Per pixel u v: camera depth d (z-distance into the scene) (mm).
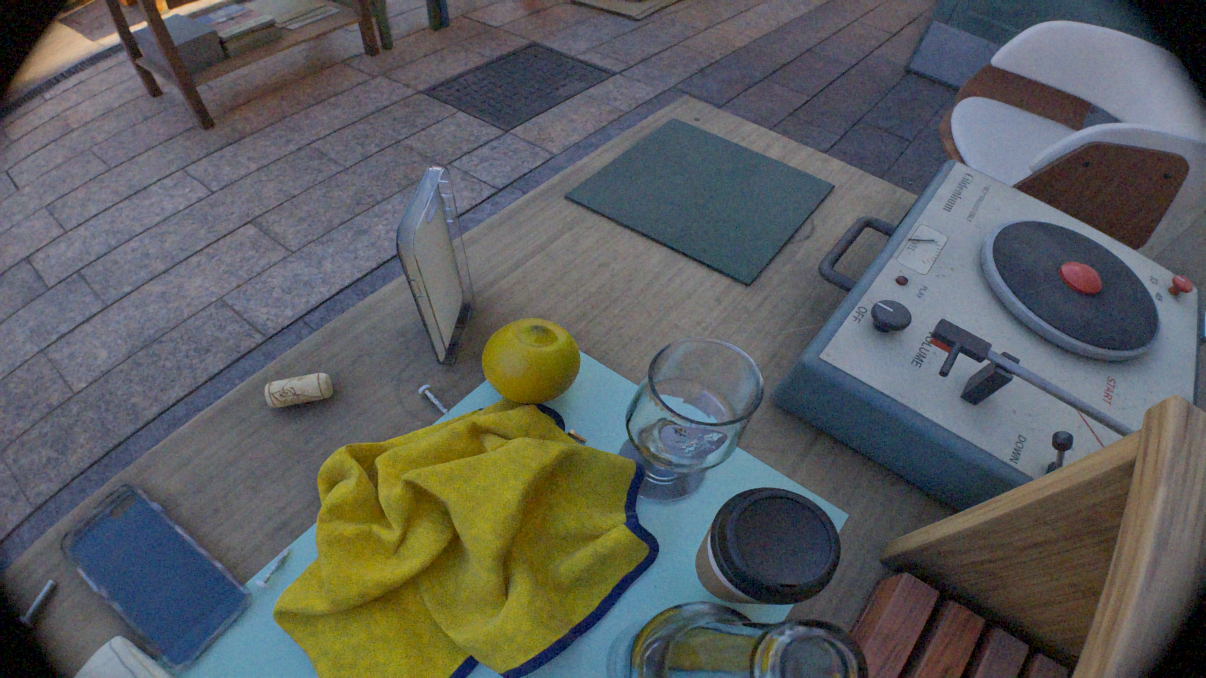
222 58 1761
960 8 2078
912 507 397
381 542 338
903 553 345
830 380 373
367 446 371
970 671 304
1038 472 334
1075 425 357
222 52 1748
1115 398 374
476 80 2074
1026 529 259
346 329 456
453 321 456
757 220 566
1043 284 415
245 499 367
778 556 268
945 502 389
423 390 419
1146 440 183
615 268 518
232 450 386
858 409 375
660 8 2568
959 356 386
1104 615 144
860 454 421
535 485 348
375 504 353
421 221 346
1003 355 340
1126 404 371
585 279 507
